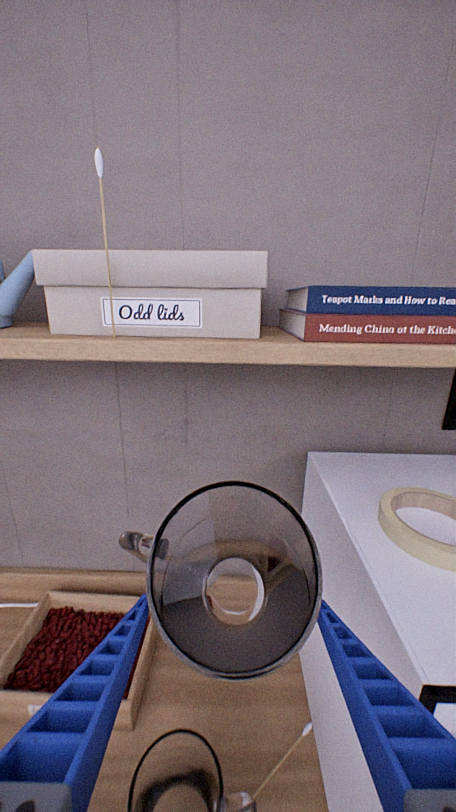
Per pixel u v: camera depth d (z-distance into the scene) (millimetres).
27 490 528
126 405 479
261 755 385
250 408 476
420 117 366
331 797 336
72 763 84
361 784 264
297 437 488
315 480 423
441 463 438
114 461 508
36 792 78
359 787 268
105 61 358
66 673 446
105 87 365
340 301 275
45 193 398
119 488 522
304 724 414
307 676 443
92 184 394
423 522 321
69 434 496
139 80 362
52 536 555
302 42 349
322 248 409
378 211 395
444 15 339
